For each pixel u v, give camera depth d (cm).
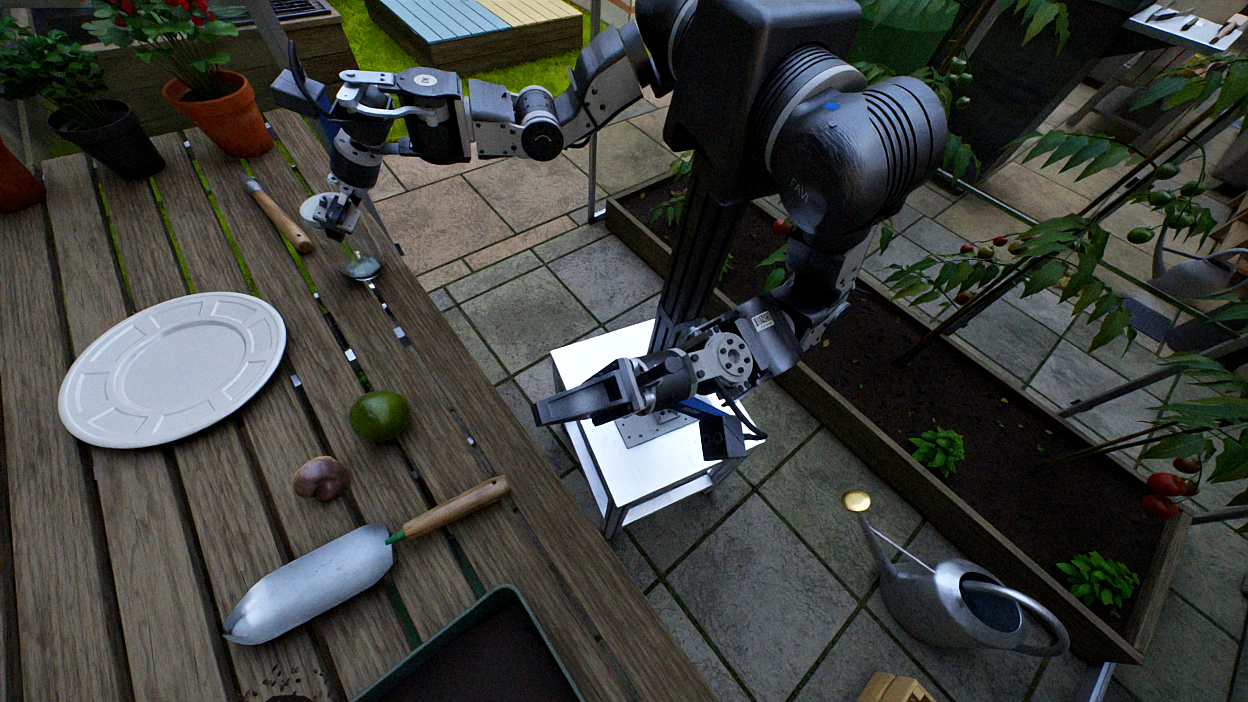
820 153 30.4
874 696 104.4
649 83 50.8
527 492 53.2
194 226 73.4
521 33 275.1
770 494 137.7
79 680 39.9
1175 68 72.3
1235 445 82.1
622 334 109.7
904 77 30.8
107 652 41.2
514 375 154.3
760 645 114.1
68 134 69.1
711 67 37.9
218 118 76.8
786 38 33.2
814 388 147.0
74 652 41.0
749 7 32.4
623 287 183.2
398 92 46.3
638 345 108.2
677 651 45.3
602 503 117.8
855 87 34.0
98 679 40.0
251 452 101.3
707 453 39.6
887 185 31.0
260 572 46.0
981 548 125.6
